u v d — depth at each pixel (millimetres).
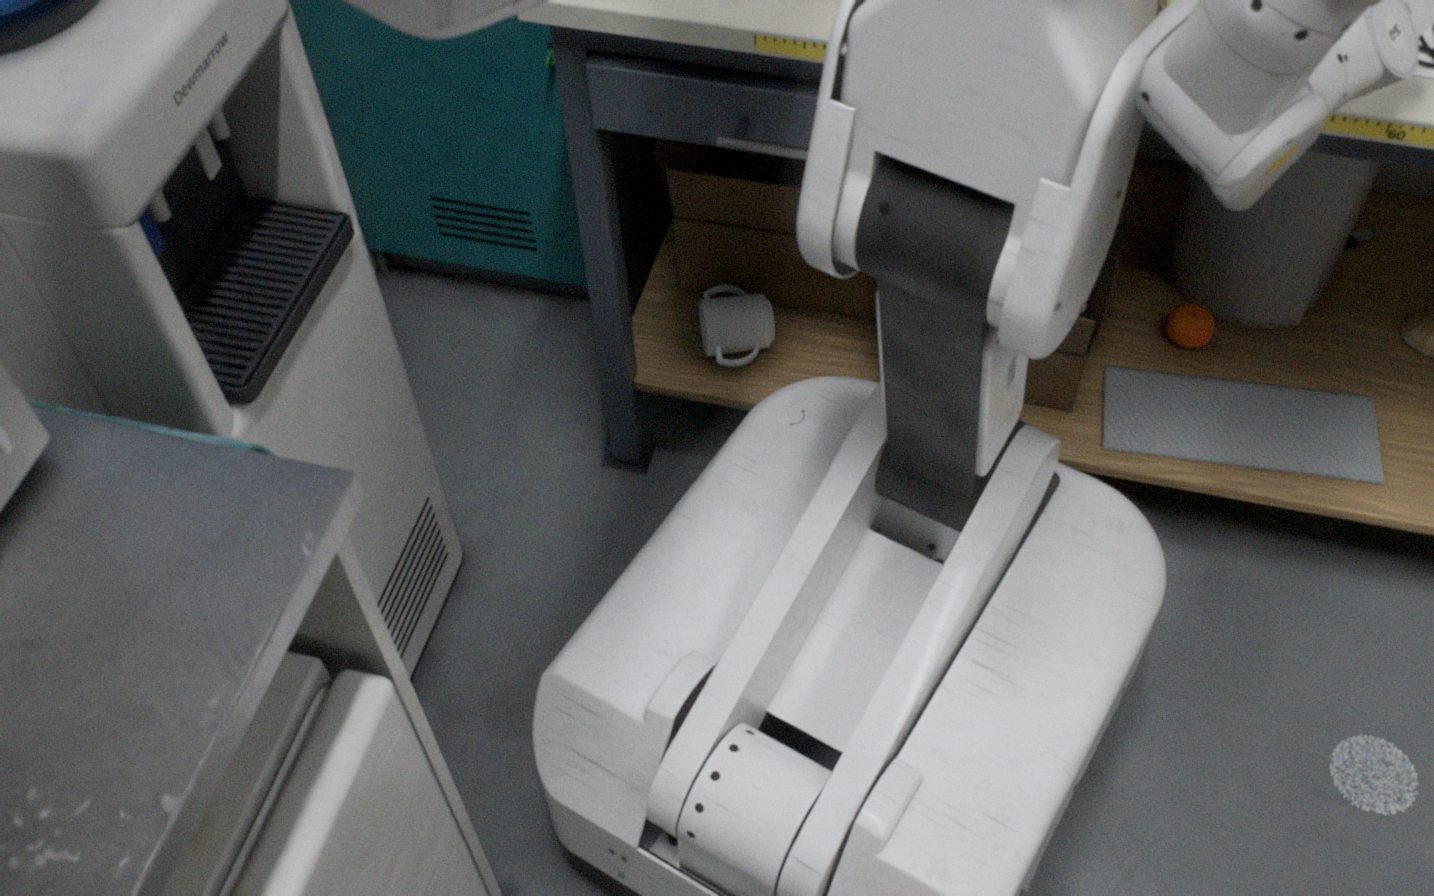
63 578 905
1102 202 1013
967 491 1397
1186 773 1731
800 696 1475
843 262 1127
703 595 1455
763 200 1815
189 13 1085
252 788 1073
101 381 1222
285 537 921
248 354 1266
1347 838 1677
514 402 2114
